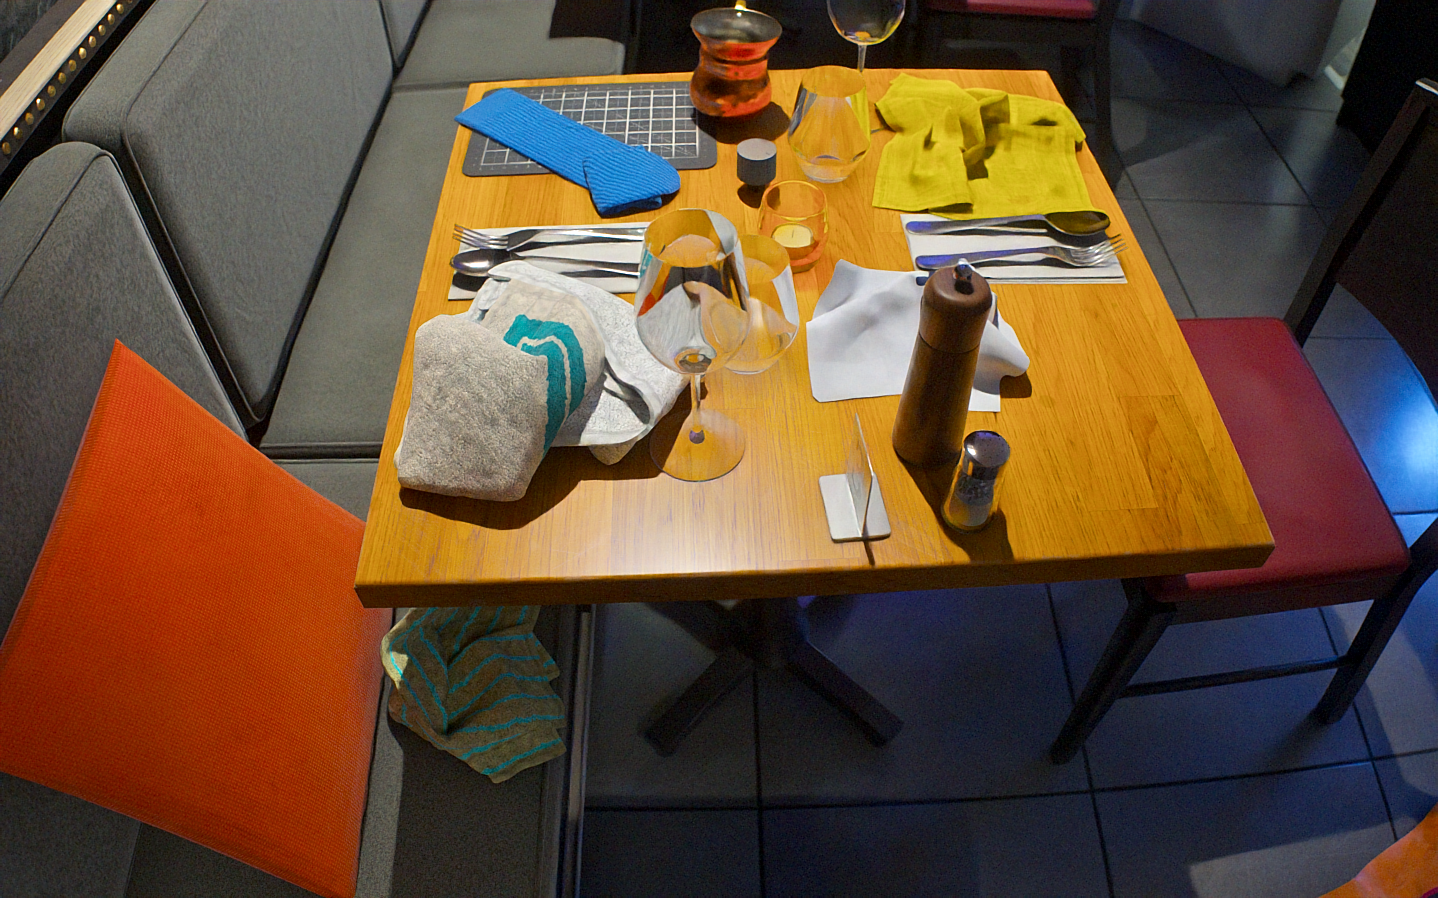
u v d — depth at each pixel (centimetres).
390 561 74.0
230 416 110.8
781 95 114.3
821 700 146.8
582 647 143.3
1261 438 117.1
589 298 81.5
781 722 144.7
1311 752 136.9
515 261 87.0
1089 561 73.4
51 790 72.7
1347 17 248.1
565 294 79.9
